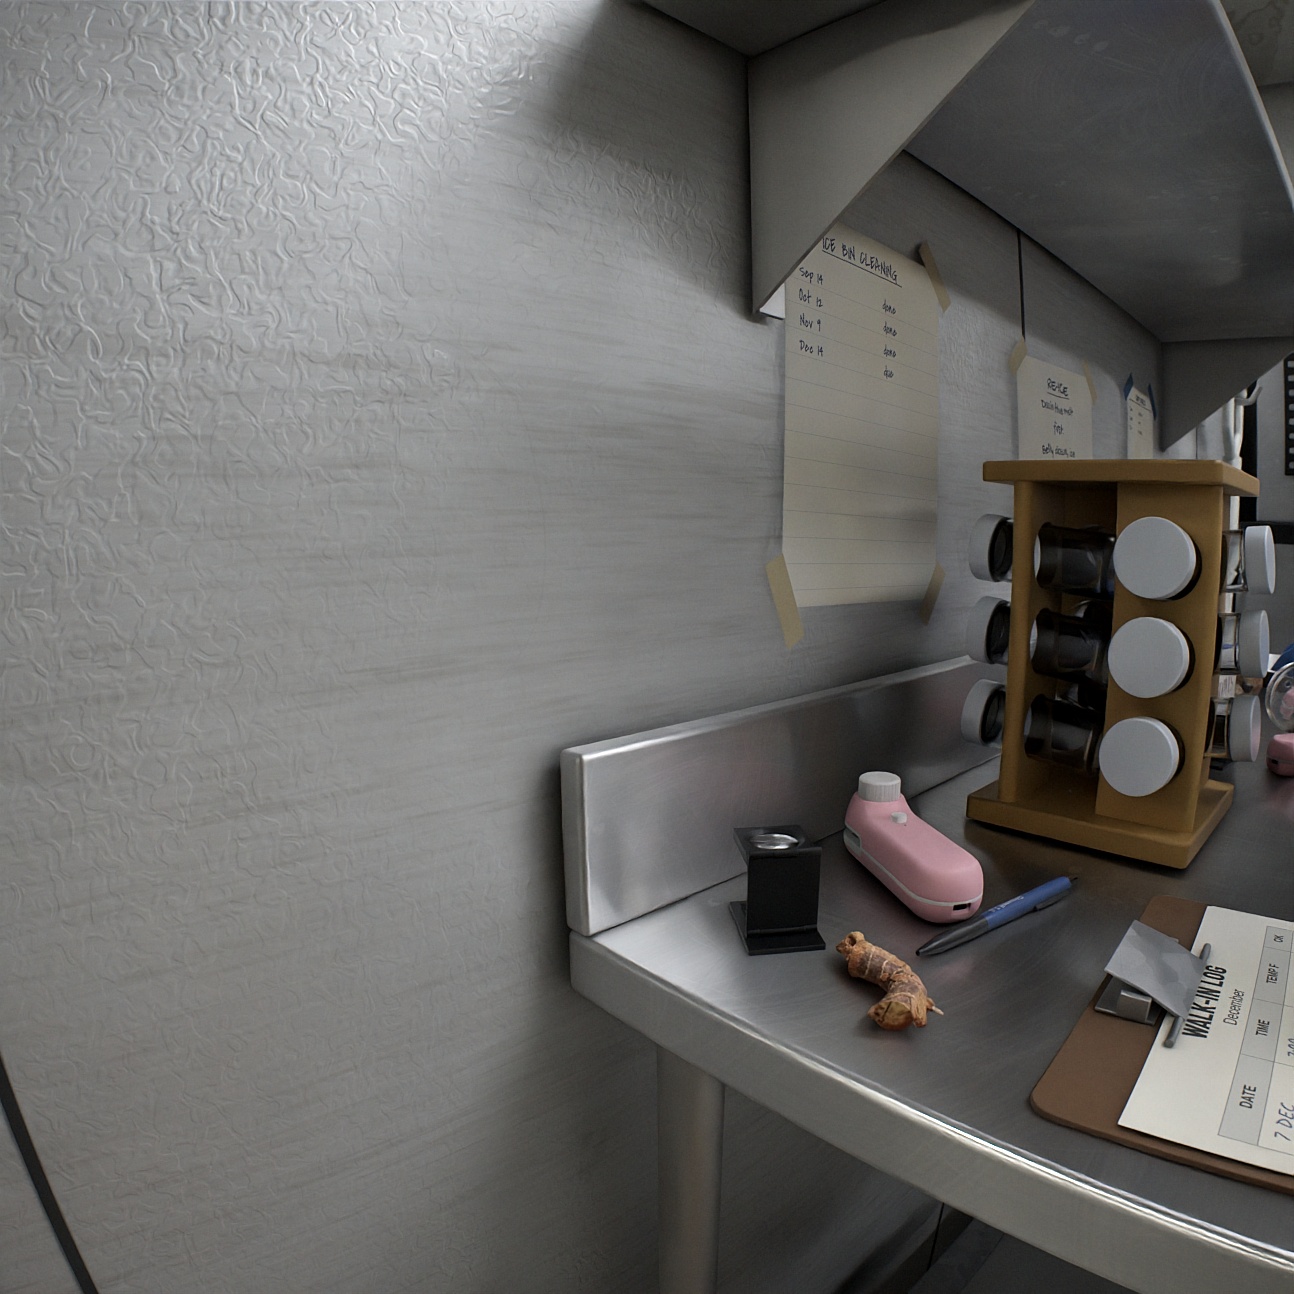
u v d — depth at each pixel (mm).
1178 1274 196
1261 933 363
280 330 302
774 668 535
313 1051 341
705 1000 358
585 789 405
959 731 674
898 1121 278
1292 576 1358
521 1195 433
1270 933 362
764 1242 626
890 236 585
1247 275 759
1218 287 818
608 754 413
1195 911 401
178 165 262
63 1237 256
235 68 267
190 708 296
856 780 570
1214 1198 205
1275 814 543
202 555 293
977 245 683
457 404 363
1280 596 1379
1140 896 434
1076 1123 251
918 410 620
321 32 288
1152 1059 278
